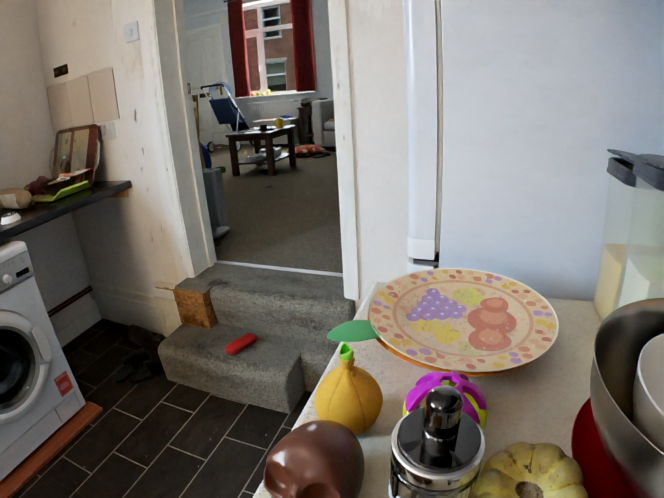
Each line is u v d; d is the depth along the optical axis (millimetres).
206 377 1710
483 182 659
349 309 1629
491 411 414
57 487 1211
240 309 1814
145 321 2224
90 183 1814
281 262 2059
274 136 4026
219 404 1683
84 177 1832
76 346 2101
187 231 1870
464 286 596
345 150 1432
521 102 587
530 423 389
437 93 638
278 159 4160
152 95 1609
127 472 1316
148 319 2206
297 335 1777
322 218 2679
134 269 2100
